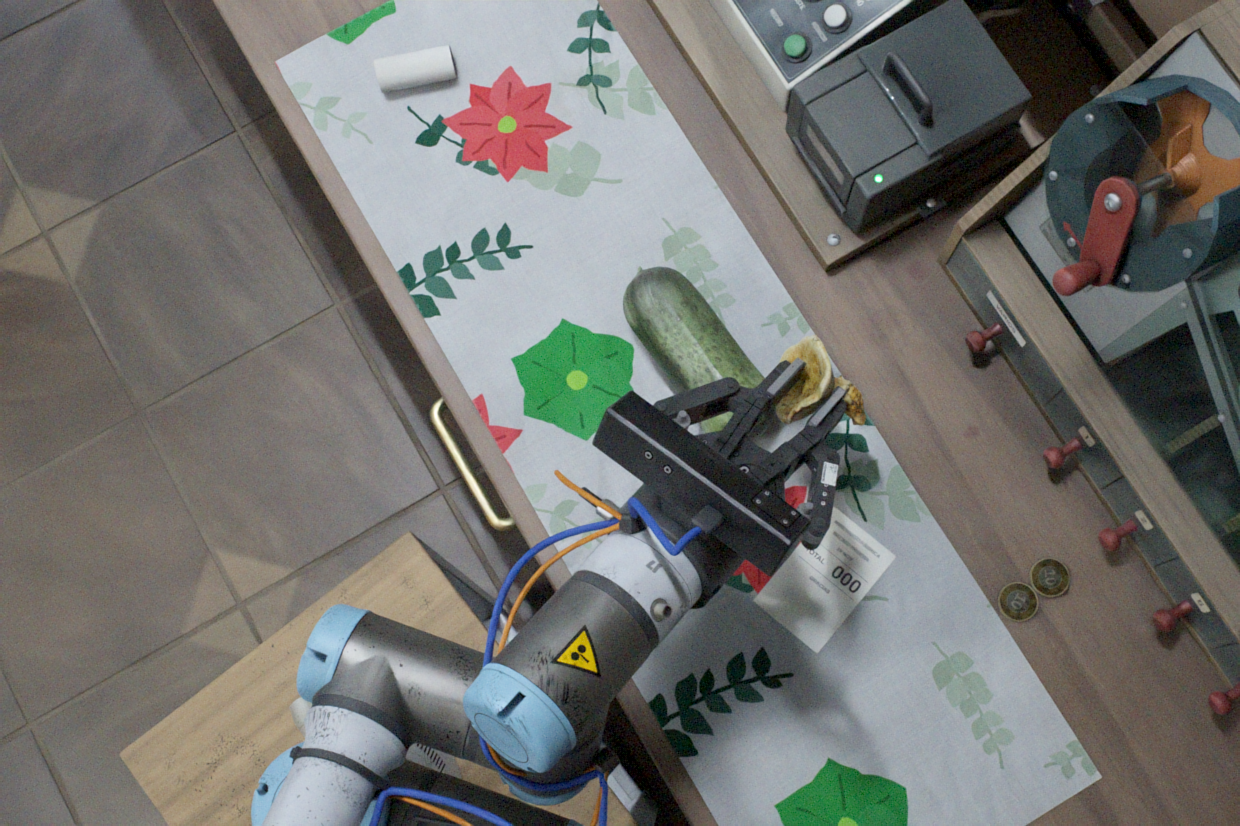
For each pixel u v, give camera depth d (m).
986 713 0.948
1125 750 0.943
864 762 0.942
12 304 1.844
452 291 1.020
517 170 1.041
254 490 1.784
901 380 1.002
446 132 1.049
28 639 1.745
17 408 1.812
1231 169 0.811
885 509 0.980
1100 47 1.030
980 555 0.973
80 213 1.874
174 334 1.832
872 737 0.946
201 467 1.792
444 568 1.230
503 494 0.987
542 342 1.010
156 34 1.931
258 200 1.873
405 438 1.797
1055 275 0.821
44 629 1.747
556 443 0.993
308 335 1.830
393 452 1.793
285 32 1.070
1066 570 0.968
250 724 1.118
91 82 1.915
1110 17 1.005
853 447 0.990
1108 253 0.823
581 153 1.044
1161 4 0.987
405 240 1.029
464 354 1.009
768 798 0.937
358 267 1.850
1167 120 0.832
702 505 0.749
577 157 1.043
